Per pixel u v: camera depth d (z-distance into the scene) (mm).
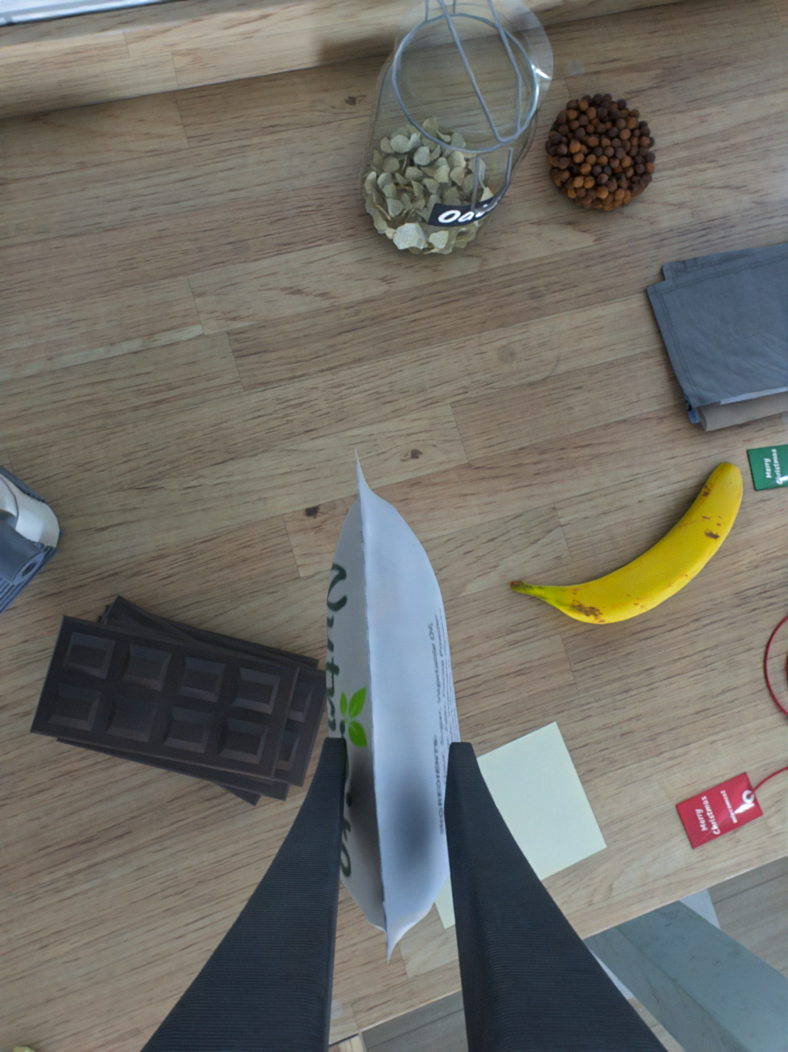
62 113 516
